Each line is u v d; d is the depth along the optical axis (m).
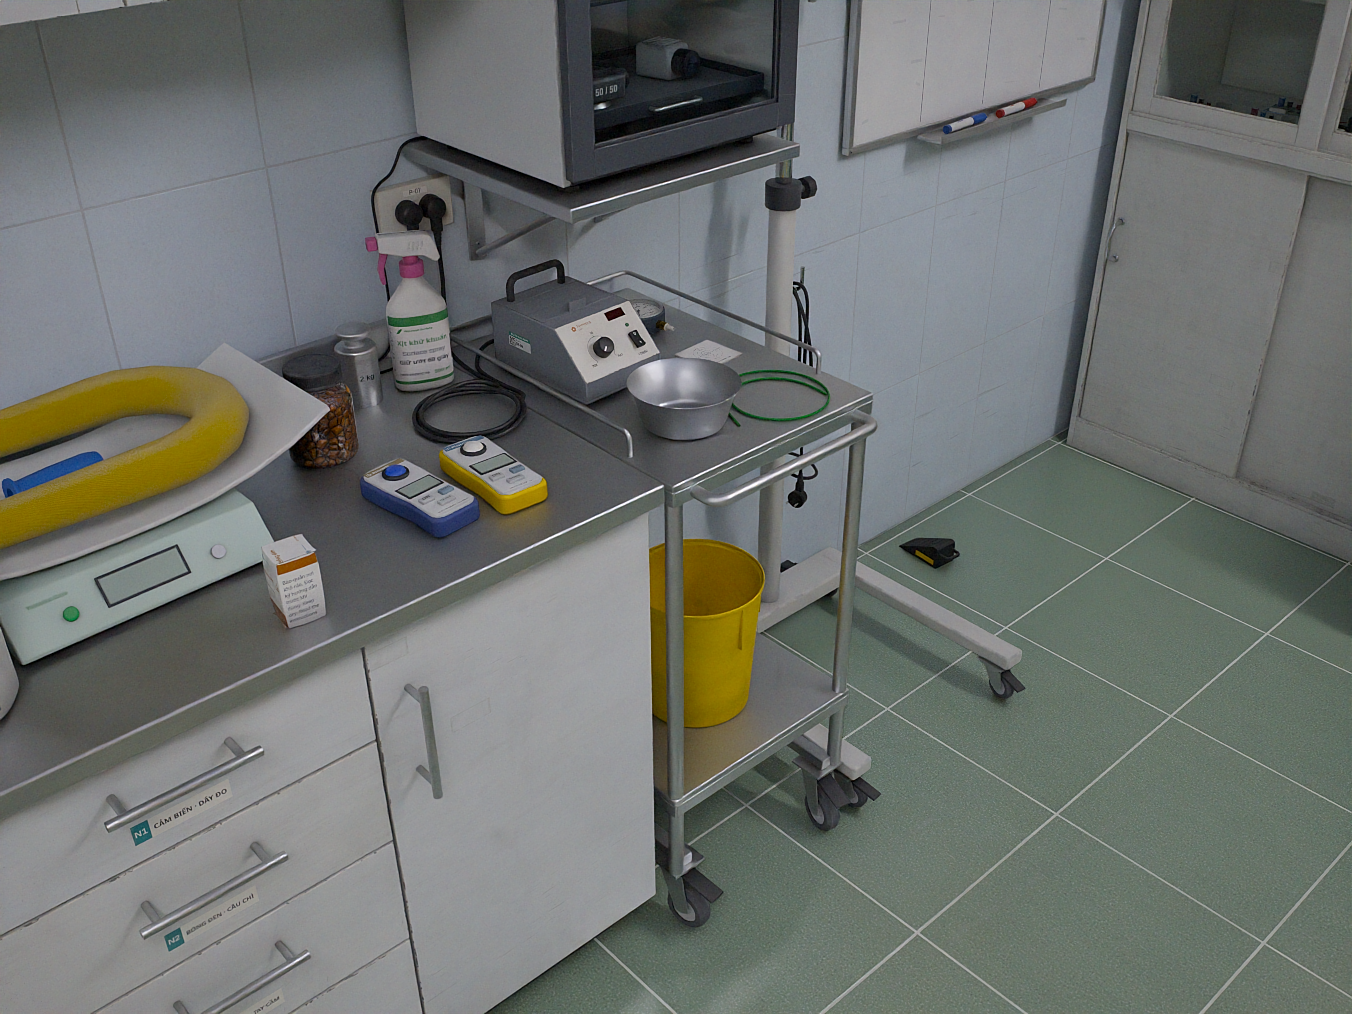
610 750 1.862
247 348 1.846
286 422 1.575
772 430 1.835
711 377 1.879
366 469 1.707
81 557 1.427
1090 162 3.186
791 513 2.906
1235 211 2.988
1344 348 2.936
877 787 2.449
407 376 1.880
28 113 1.532
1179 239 3.116
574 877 1.924
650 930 2.167
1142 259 3.208
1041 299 3.281
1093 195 3.257
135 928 1.408
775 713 2.174
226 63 1.668
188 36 1.623
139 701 1.313
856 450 1.971
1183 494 3.344
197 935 1.471
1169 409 3.302
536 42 1.583
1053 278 3.281
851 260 2.699
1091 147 3.163
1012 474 3.433
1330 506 3.097
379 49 1.804
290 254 1.834
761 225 2.472
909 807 2.404
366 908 1.645
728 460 1.764
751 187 2.414
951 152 2.788
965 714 2.624
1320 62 2.732
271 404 1.607
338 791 1.533
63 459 1.585
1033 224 3.120
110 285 1.678
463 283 2.056
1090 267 3.387
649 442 1.807
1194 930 2.158
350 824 1.568
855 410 1.916
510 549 1.545
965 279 3.013
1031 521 3.237
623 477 1.686
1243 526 3.212
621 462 1.720
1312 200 2.871
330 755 1.503
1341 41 2.691
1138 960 2.108
